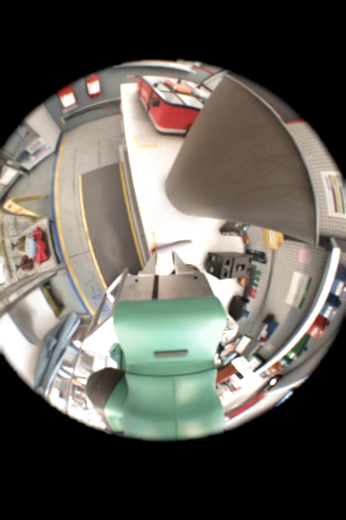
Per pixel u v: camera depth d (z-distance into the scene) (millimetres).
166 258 313
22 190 519
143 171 256
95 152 828
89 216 984
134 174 252
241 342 471
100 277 1117
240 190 73
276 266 466
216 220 332
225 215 134
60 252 948
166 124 176
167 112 127
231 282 398
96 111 448
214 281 371
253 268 391
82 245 1018
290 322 286
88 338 395
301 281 268
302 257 268
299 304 254
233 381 1397
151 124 218
